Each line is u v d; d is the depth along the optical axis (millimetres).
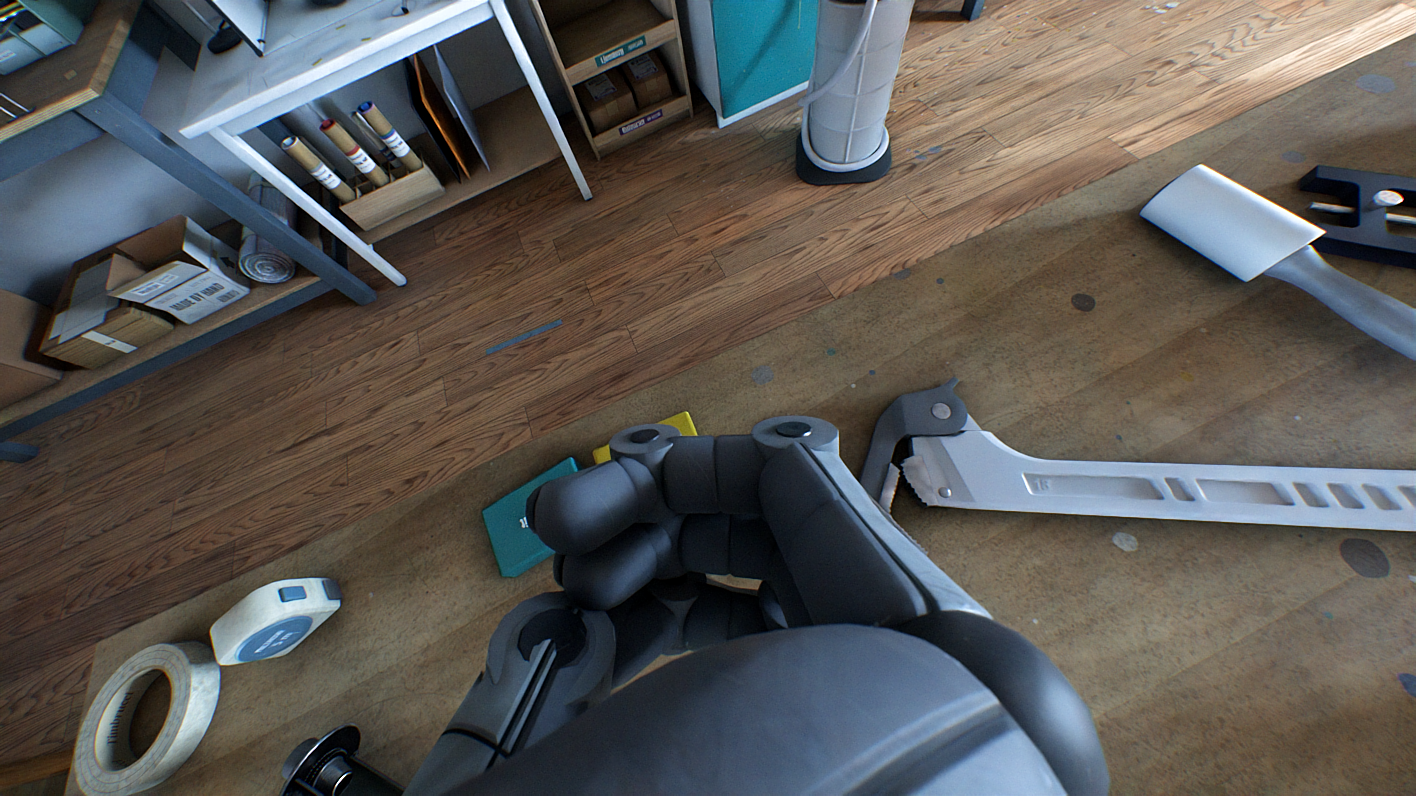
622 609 91
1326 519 305
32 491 1789
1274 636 300
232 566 1466
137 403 1885
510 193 1982
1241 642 302
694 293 1561
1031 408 390
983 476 357
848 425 414
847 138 1514
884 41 1251
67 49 1194
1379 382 348
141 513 1633
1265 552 319
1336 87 461
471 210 1986
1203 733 288
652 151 1915
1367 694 281
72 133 1135
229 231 1934
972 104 1674
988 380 407
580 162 1977
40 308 1771
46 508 1736
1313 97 462
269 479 1584
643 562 89
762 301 1494
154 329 1691
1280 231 363
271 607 387
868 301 464
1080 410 381
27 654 1479
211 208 1936
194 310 1685
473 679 386
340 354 1773
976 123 1632
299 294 1725
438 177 1715
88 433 1867
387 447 1543
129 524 1623
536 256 1788
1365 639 291
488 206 1974
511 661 74
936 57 1816
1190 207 397
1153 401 373
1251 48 1534
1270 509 313
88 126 1135
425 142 1889
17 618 1547
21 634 1516
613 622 88
